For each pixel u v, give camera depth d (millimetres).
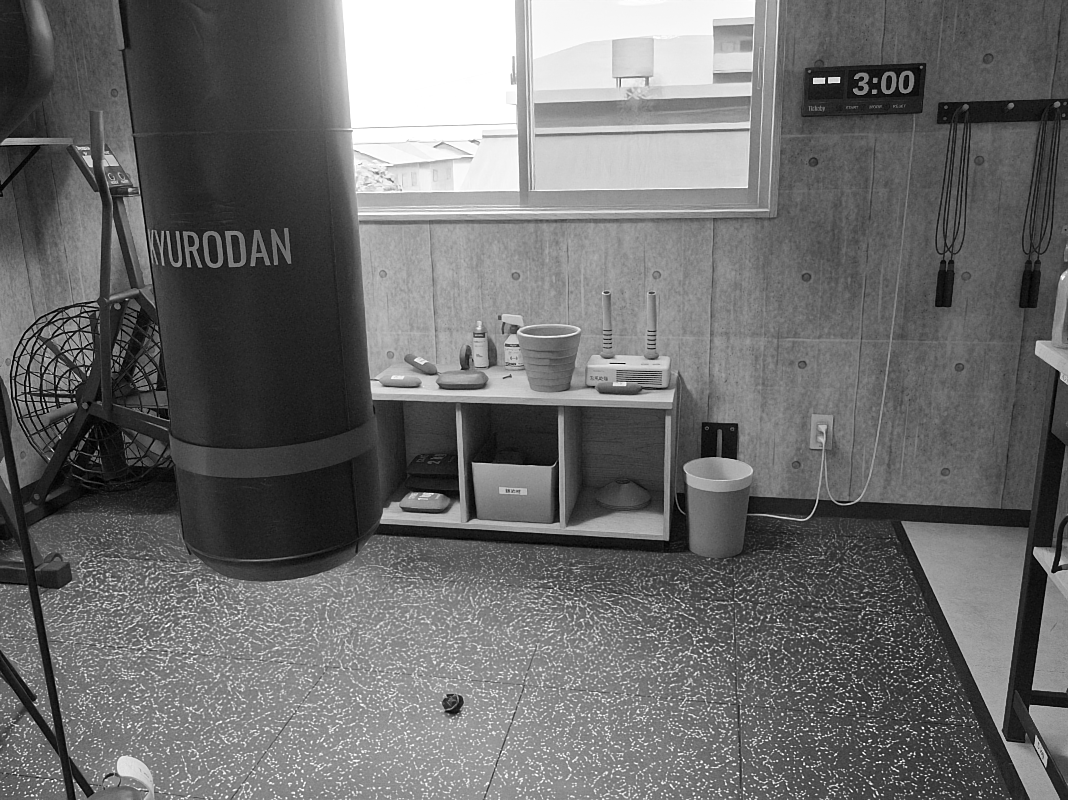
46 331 3560
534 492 2964
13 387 3401
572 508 3090
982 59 2707
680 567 2821
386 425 3199
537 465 3203
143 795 1888
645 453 3229
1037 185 2767
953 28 2701
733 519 2837
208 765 1974
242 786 1907
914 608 2544
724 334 3070
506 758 1972
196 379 1467
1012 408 2951
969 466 3026
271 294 1425
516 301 3180
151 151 1393
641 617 2534
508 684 2239
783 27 2782
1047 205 2776
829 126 2837
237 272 1406
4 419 850
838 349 3009
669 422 2787
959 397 2974
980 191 2802
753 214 2937
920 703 2123
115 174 3033
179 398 1503
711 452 3178
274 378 1458
